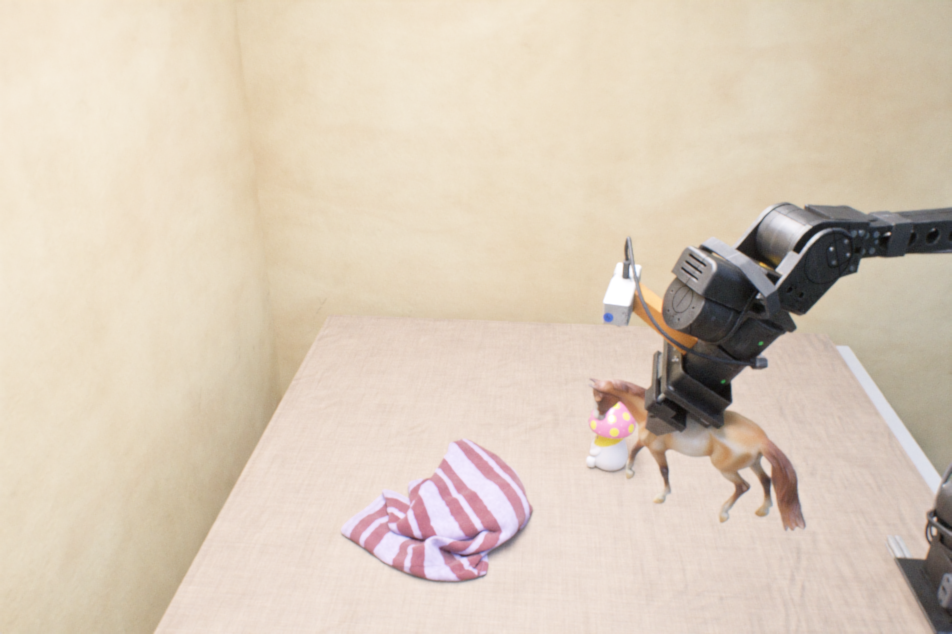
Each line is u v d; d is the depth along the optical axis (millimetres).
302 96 1746
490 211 1824
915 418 1963
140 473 1356
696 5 1596
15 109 996
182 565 1537
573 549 1211
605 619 1091
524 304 1920
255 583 1147
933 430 1973
